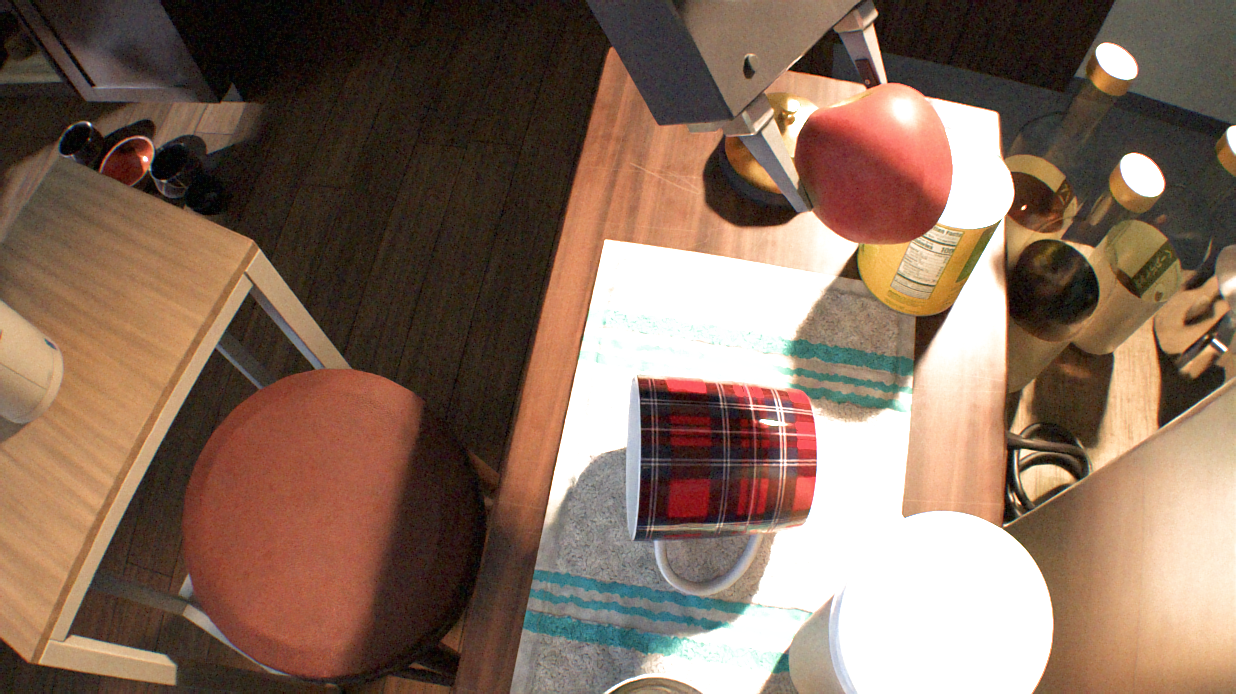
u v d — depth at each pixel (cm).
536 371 55.4
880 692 29.5
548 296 57.3
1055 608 47.4
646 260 57.7
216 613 79.6
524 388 55.0
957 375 54.6
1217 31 157.0
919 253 50.0
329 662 77.8
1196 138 188.1
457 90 193.9
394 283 175.4
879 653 30.1
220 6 174.4
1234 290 68.6
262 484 83.8
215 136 192.3
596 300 56.7
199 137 192.5
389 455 84.8
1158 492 37.5
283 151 189.4
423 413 87.3
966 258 49.8
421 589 80.0
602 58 196.3
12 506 67.2
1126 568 39.5
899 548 31.4
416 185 184.2
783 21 31.0
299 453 85.0
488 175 184.6
